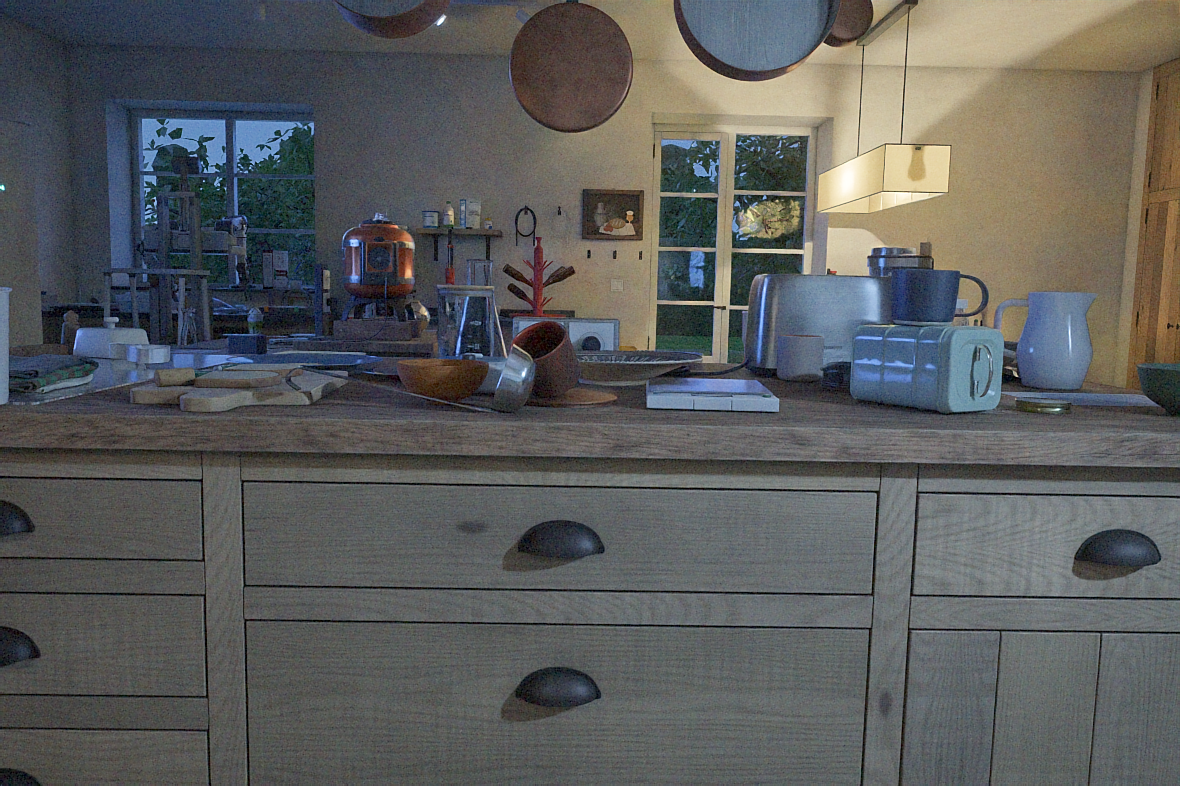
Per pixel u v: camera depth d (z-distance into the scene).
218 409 1.061
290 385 1.099
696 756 1.111
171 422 1.025
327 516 1.070
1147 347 6.055
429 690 1.096
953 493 1.087
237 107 6.293
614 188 6.205
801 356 1.573
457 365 1.238
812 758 1.114
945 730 1.113
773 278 1.660
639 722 1.105
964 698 1.109
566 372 1.162
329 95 6.110
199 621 1.082
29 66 5.645
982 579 1.093
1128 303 6.269
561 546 1.052
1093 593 1.097
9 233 4.445
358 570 1.078
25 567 1.071
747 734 1.109
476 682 1.096
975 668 1.105
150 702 1.092
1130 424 1.122
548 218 6.226
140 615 1.080
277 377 1.199
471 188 6.195
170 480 1.068
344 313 3.622
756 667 1.100
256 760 1.102
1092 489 1.083
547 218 6.226
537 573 1.082
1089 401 1.370
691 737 1.108
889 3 4.858
